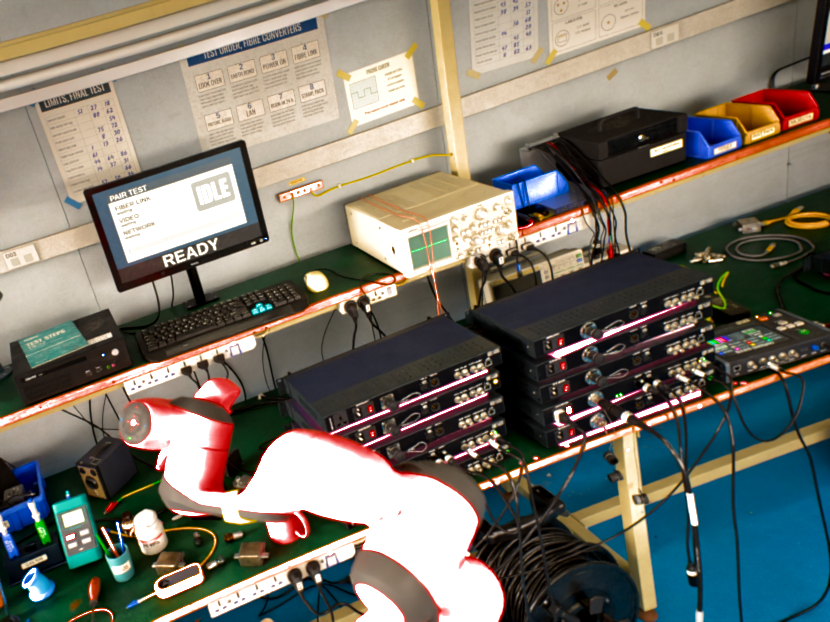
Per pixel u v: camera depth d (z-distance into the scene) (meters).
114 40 1.756
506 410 2.006
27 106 2.057
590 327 1.798
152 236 2.081
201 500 1.217
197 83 2.152
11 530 2.149
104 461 2.142
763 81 2.642
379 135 2.328
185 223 2.094
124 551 1.872
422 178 2.338
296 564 1.779
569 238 2.647
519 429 1.998
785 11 2.578
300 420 1.870
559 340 1.790
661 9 2.464
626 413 1.791
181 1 1.655
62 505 1.937
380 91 2.303
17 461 2.368
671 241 2.640
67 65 1.756
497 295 2.414
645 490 2.533
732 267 2.465
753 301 2.275
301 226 2.373
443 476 1.038
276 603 2.626
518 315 1.900
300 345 2.506
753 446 2.606
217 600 1.768
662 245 2.630
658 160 2.264
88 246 2.215
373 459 1.020
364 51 2.253
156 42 1.790
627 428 1.914
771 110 2.294
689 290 1.849
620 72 2.496
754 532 2.462
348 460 1.021
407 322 2.586
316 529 1.848
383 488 1.009
